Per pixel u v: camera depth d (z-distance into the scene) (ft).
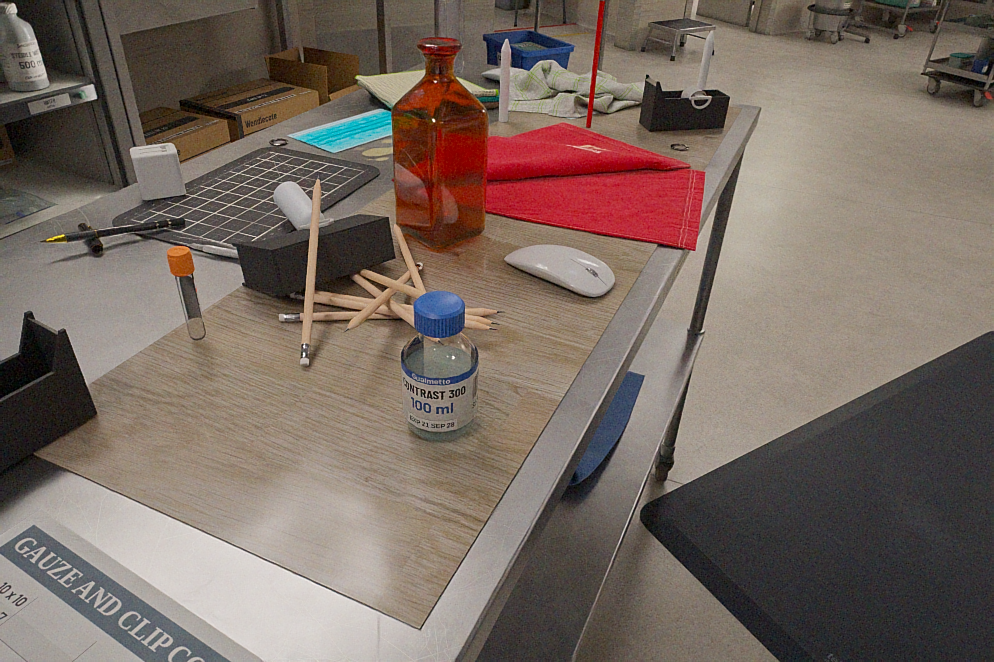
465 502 1.471
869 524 5.174
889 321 7.563
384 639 1.216
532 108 3.693
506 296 2.152
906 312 7.729
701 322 4.617
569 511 3.376
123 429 1.611
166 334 1.921
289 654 1.187
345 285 2.169
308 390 1.750
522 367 1.861
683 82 15.204
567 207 2.674
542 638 2.828
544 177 2.909
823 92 14.982
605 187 2.847
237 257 2.259
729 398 6.381
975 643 4.411
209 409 1.678
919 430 6.058
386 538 1.387
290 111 8.339
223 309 2.033
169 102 8.670
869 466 5.672
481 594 1.296
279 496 1.465
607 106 3.664
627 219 2.607
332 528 1.402
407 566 1.336
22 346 1.565
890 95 14.996
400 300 2.110
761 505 5.286
